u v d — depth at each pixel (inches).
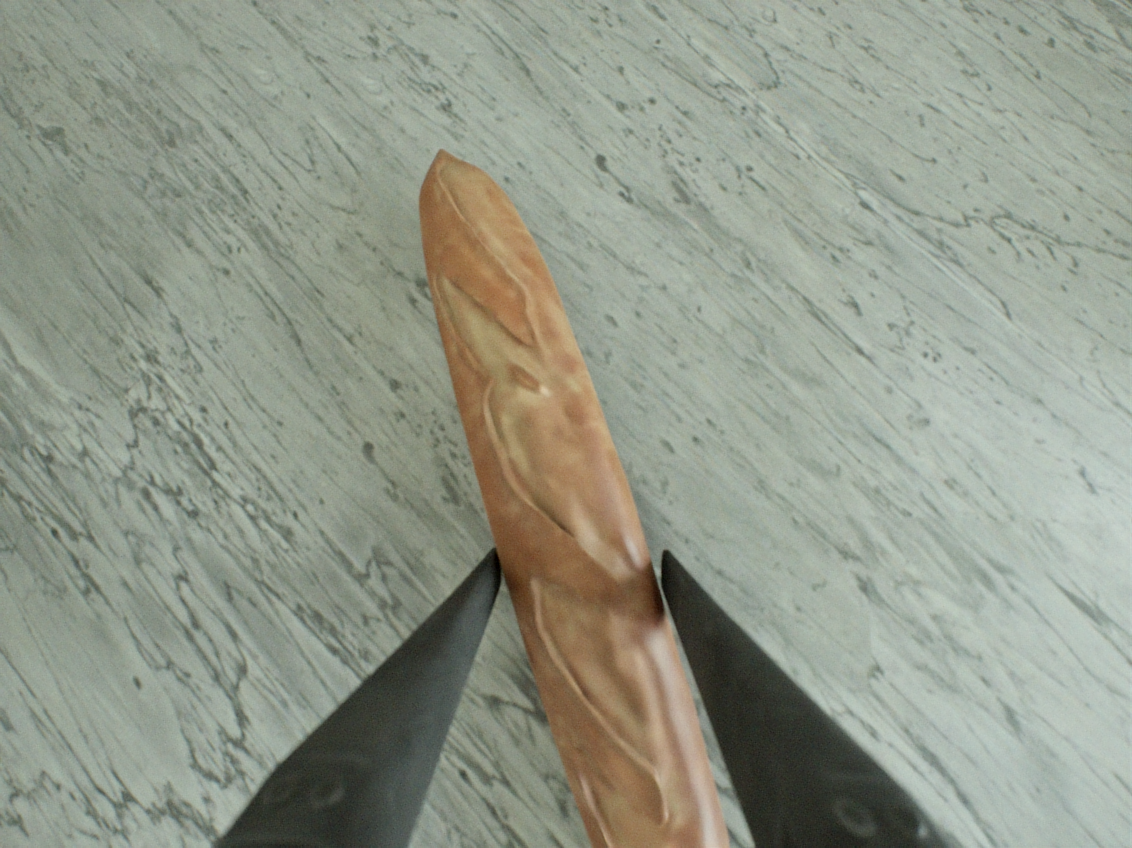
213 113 7.95
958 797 5.94
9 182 7.89
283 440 7.01
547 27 7.97
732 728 3.30
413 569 6.64
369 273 7.38
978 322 6.89
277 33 8.16
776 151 7.45
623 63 7.81
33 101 8.13
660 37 7.86
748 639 3.89
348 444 6.96
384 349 7.17
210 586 6.71
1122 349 6.75
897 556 6.43
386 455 6.91
